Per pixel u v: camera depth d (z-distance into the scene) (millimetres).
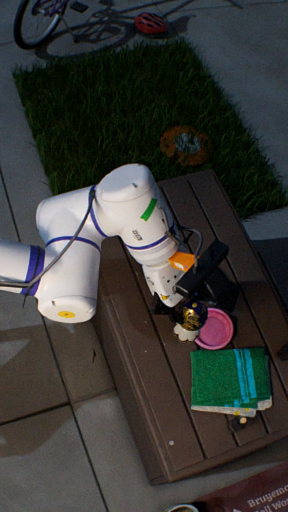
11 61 2594
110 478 1799
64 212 876
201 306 1032
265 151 2378
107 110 2352
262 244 2176
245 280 1486
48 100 2458
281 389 1366
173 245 901
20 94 2480
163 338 1413
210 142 2334
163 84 2464
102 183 850
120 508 1758
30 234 2163
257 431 1321
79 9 2488
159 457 1311
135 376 1380
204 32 2738
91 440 1851
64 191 2183
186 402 1351
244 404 1328
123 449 1841
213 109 2467
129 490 1784
